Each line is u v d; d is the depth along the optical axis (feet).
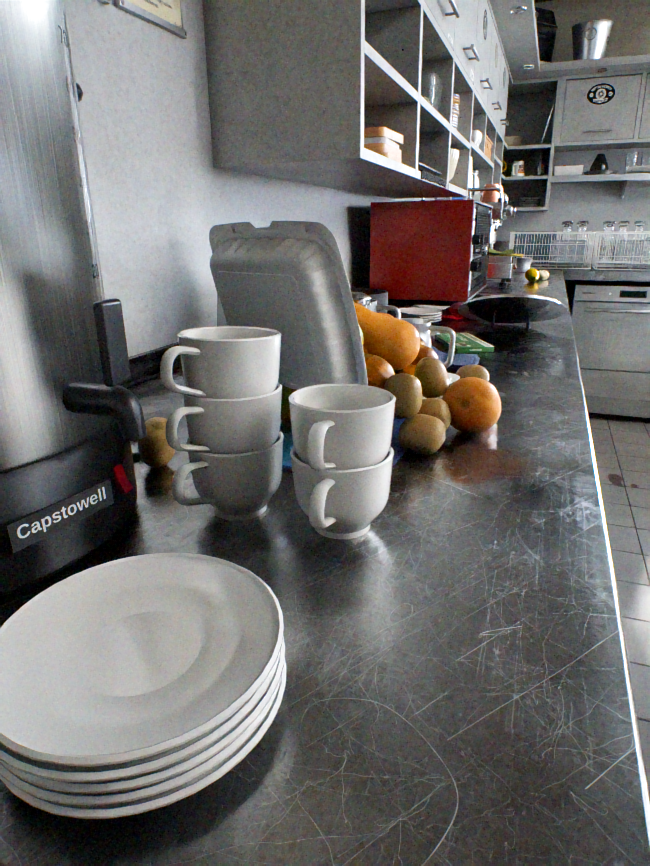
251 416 1.399
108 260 2.763
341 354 1.914
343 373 1.955
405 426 1.946
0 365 1.087
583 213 11.977
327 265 1.764
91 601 1.008
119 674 0.859
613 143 10.604
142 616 0.988
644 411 10.823
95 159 2.606
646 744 4.157
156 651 0.906
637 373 10.623
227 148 3.428
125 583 1.053
